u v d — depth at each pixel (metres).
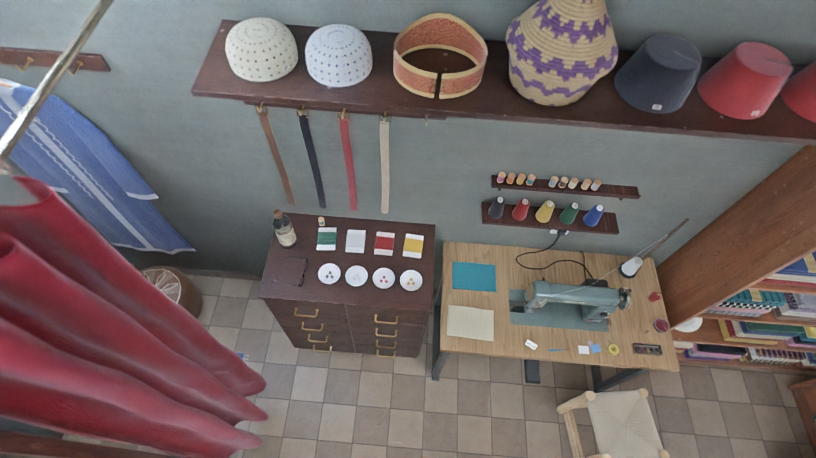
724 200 1.831
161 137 1.755
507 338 2.031
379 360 2.712
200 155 1.836
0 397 0.895
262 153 1.794
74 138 1.701
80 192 2.021
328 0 1.204
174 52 1.393
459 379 2.670
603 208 1.830
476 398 2.618
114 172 1.882
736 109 1.123
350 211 2.124
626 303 1.893
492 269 2.207
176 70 1.455
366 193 1.983
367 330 2.255
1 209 0.783
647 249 2.221
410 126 1.597
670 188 1.790
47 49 1.420
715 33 1.202
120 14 1.290
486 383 2.663
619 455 2.099
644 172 1.717
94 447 1.046
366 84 1.158
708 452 2.510
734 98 1.111
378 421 2.536
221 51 1.205
